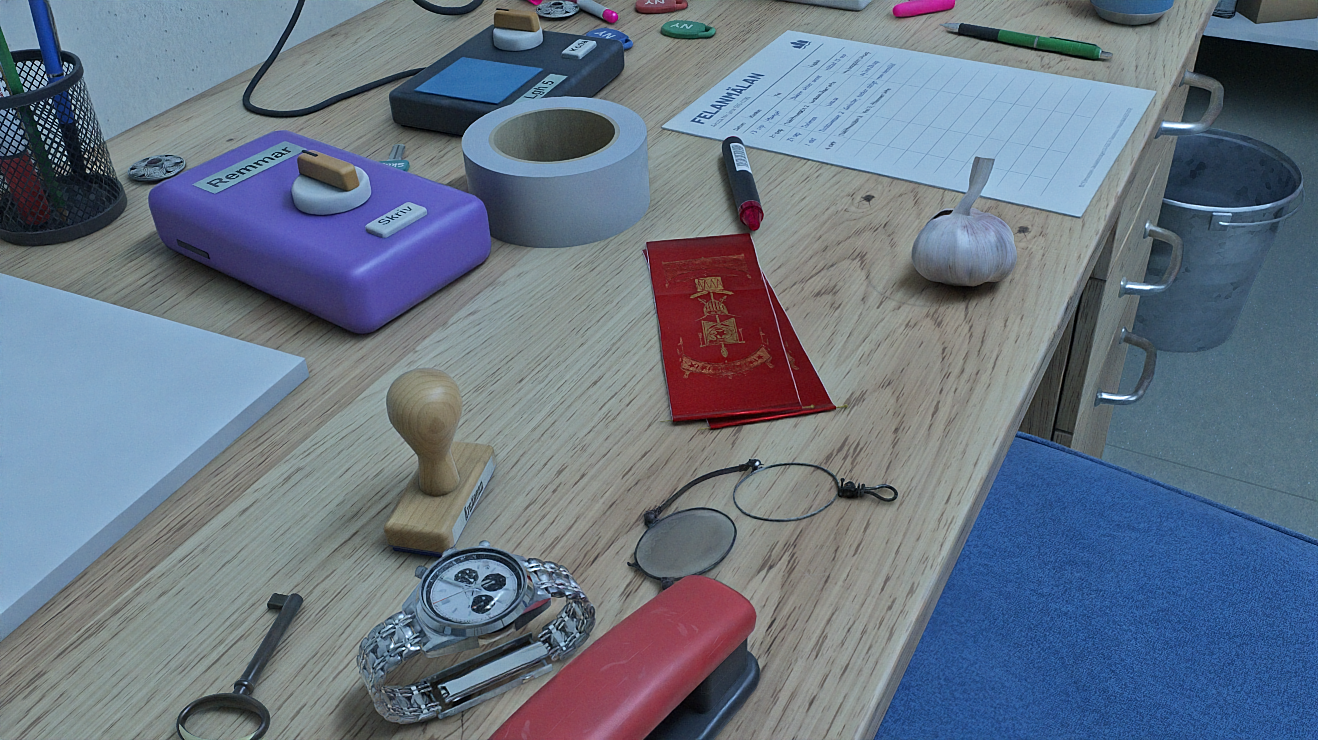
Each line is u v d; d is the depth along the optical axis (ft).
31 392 1.991
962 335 2.089
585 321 2.170
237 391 1.971
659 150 2.725
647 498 1.780
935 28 3.268
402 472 1.850
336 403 2.000
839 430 1.891
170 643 1.587
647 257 2.332
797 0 3.459
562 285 2.273
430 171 2.684
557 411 1.959
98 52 2.817
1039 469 3.150
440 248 2.203
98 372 2.031
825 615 1.582
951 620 2.757
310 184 2.242
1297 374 5.923
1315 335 6.182
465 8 3.481
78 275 2.373
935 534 1.696
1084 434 4.105
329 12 3.446
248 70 3.214
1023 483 3.109
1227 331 6.098
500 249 2.391
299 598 1.621
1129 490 3.064
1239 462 5.415
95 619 1.627
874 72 3.026
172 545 1.738
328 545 1.726
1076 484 3.086
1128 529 2.947
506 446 1.891
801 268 2.289
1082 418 3.864
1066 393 3.663
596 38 3.053
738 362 2.030
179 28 3.002
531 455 1.871
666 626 1.360
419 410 1.606
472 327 2.168
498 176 2.324
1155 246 5.786
